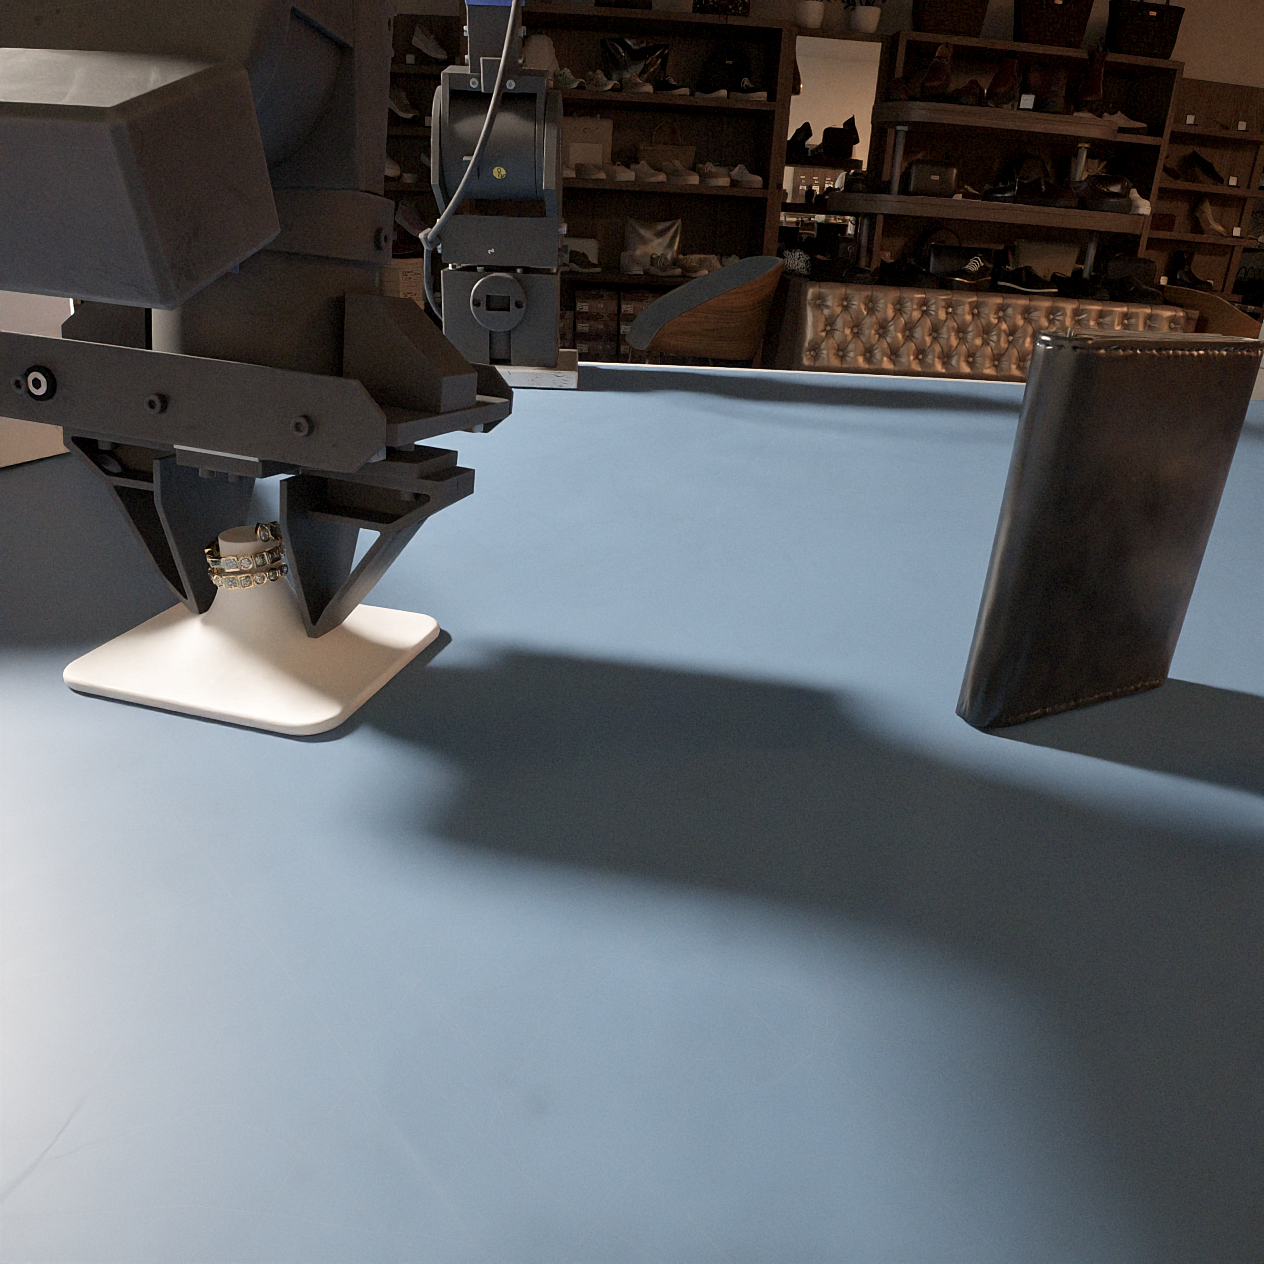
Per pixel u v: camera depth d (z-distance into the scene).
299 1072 0.144
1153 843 0.209
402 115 4.943
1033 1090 0.147
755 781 0.226
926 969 0.171
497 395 0.280
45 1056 0.143
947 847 0.205
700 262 5.306
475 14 0.571
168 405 0.208
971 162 5.278
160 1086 0.139
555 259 0.656
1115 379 0.217
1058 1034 0.158
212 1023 0.151
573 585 0.335
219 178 0.125
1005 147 5.361
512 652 0.284
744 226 5.470
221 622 0.256
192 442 0.209
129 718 0.237
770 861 0.198
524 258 0.655
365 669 0.261
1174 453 0.238
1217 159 5.451
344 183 0.196
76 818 0.198
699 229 5.462
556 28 4.952
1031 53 4.774
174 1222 0.120
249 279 0.214
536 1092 0.143
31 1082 0.138
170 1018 0.152
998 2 5.055
